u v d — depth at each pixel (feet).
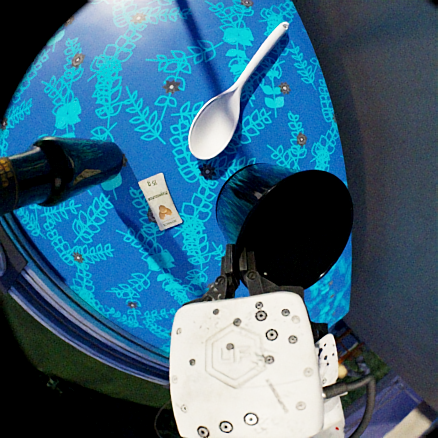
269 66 0.710
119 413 3.943
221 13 0.482
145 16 0.347
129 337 0.882
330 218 0.834
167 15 0.391
